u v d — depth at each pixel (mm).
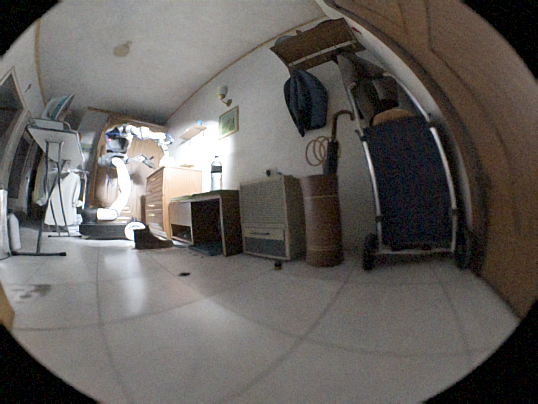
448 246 434
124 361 81
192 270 613
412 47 234
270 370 118
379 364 84
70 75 983
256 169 1273
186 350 155
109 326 160
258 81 1363
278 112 1181
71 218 1123
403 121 448
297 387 75
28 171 1280
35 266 247
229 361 139
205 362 130
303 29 1035
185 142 2186
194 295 391
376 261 549
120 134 1227
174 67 1665
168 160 1509
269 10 853
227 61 1725
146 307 281
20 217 1014
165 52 1327
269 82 1270
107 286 337
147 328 196
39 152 2223
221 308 328
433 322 124
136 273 501
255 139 1308
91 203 1673
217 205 1290
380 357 99
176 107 2737
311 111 966
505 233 109
